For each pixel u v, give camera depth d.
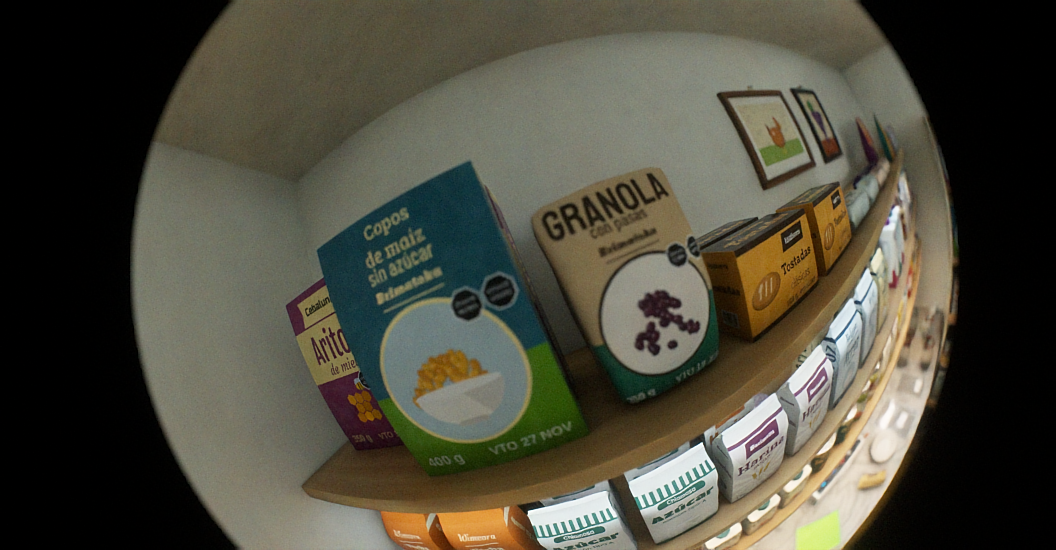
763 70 0.432
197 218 0.121
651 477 0.233
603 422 0.223
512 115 0.431
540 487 0.168
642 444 0.171
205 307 0.131
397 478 0.208
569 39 0.421
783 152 0.433
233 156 0.193
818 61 0.428
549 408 0.210
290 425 0.227
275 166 0.322
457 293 0.204
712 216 0.444
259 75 0.122
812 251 0.207
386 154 0.428
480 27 0.316
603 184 0.229
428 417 0.205
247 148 0.215
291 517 0.104
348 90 0.302
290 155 0.335
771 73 0.432
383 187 0.431
